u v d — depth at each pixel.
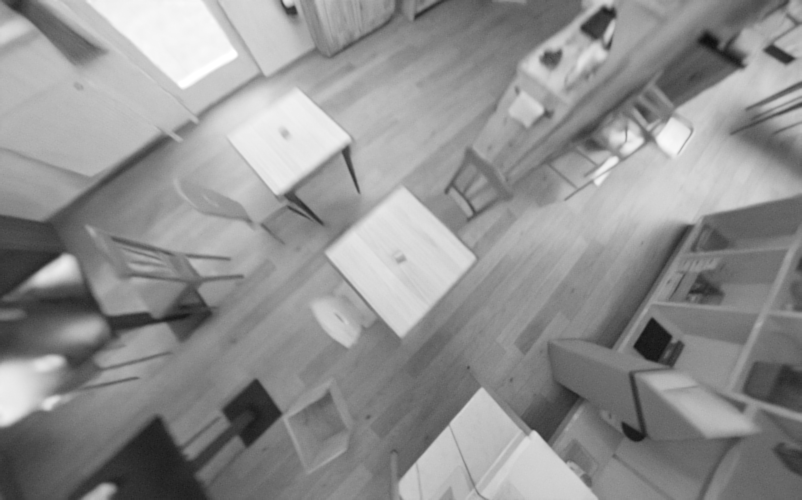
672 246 1.819
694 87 1.393
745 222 1.591
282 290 1.679
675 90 1.469
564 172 1.989
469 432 1.256
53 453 1.365
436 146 2.032
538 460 0.786
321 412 1.458
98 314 0.914
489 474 0.799
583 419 1.374
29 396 0.825
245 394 1.476
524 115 1.259
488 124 1.581
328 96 2.173
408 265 0.994
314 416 1.451
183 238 1.773
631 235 1.839
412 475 1.196
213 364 1.534
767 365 0.937
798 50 2.328
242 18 1.740
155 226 1.796
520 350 1.592
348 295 1.241
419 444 1.430
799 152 2.119
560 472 0.776
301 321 1.624
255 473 1.369
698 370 1.311
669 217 1.891
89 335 0.891
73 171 1.609
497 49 2.395
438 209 1.380
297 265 1.731
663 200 1.935
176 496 0.754
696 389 0.895
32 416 1.417
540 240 1.813
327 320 0.852
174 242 1.763
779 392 0.935
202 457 1.021
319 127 1.180
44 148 1.415
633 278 1.741
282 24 1.975
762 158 2.087
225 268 1.715
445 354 1.581
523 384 1.532
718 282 1.547
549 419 1.475
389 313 0.940
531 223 1.851
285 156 1.131
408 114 2.125
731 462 0.806
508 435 1.253
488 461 1.218
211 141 2.022
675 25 0.680
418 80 2.245
